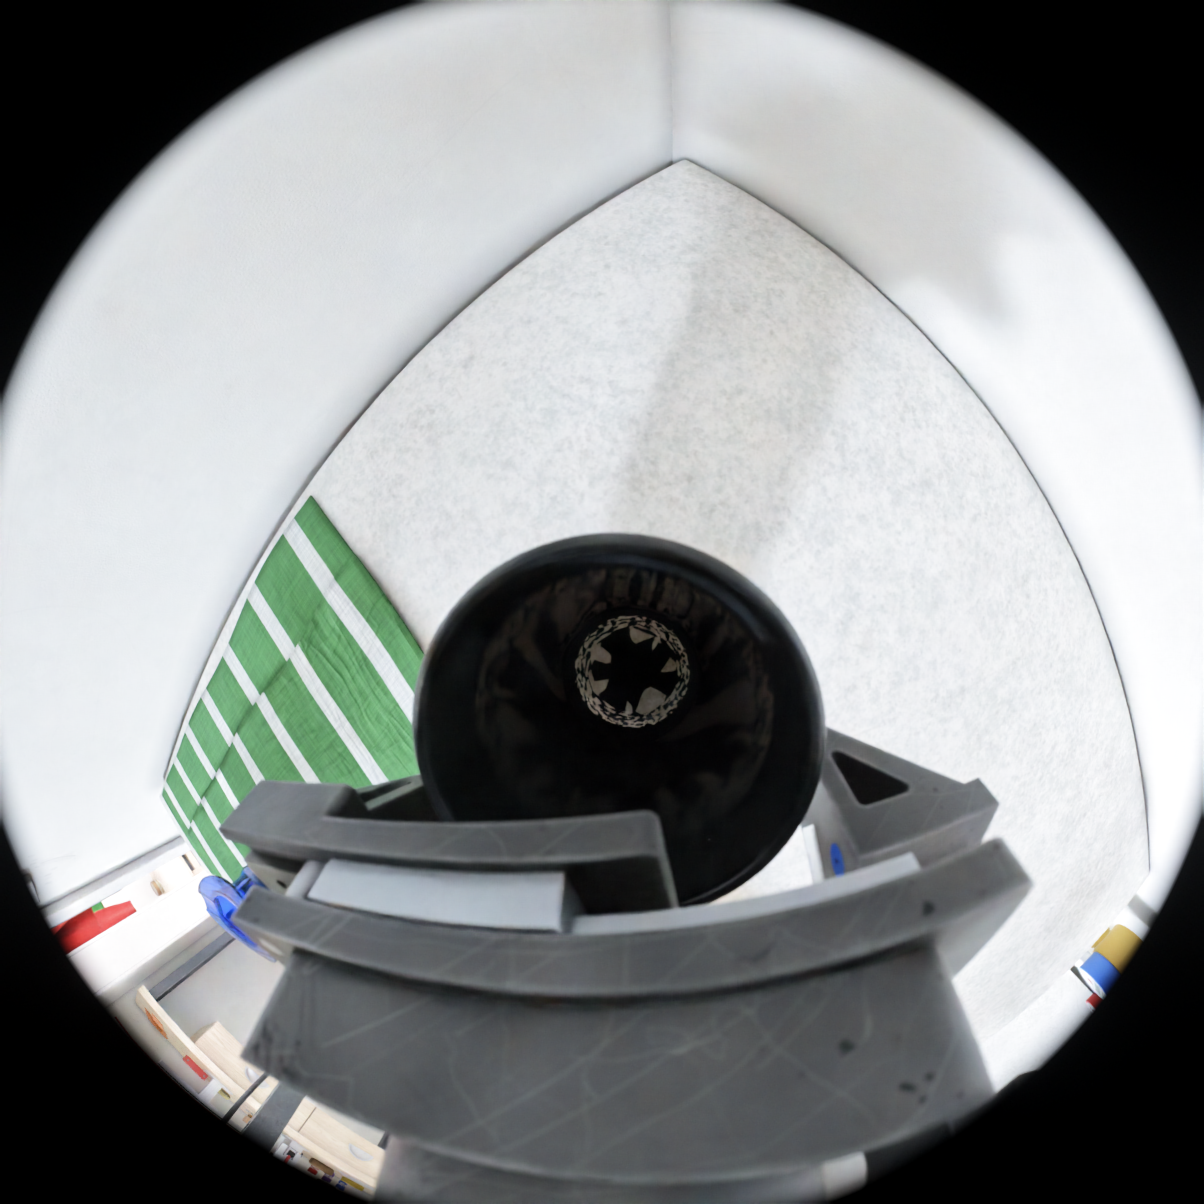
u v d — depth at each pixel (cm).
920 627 15.6
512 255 17.4
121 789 19.5
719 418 16.3
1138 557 9.6
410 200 10.9
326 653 19.0
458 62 6.1
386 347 17.3
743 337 15.9
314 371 15.0
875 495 15.6
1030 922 14.6
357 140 7.1
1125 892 12.7
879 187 9.7
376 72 5.0
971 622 15.1
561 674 16.2
